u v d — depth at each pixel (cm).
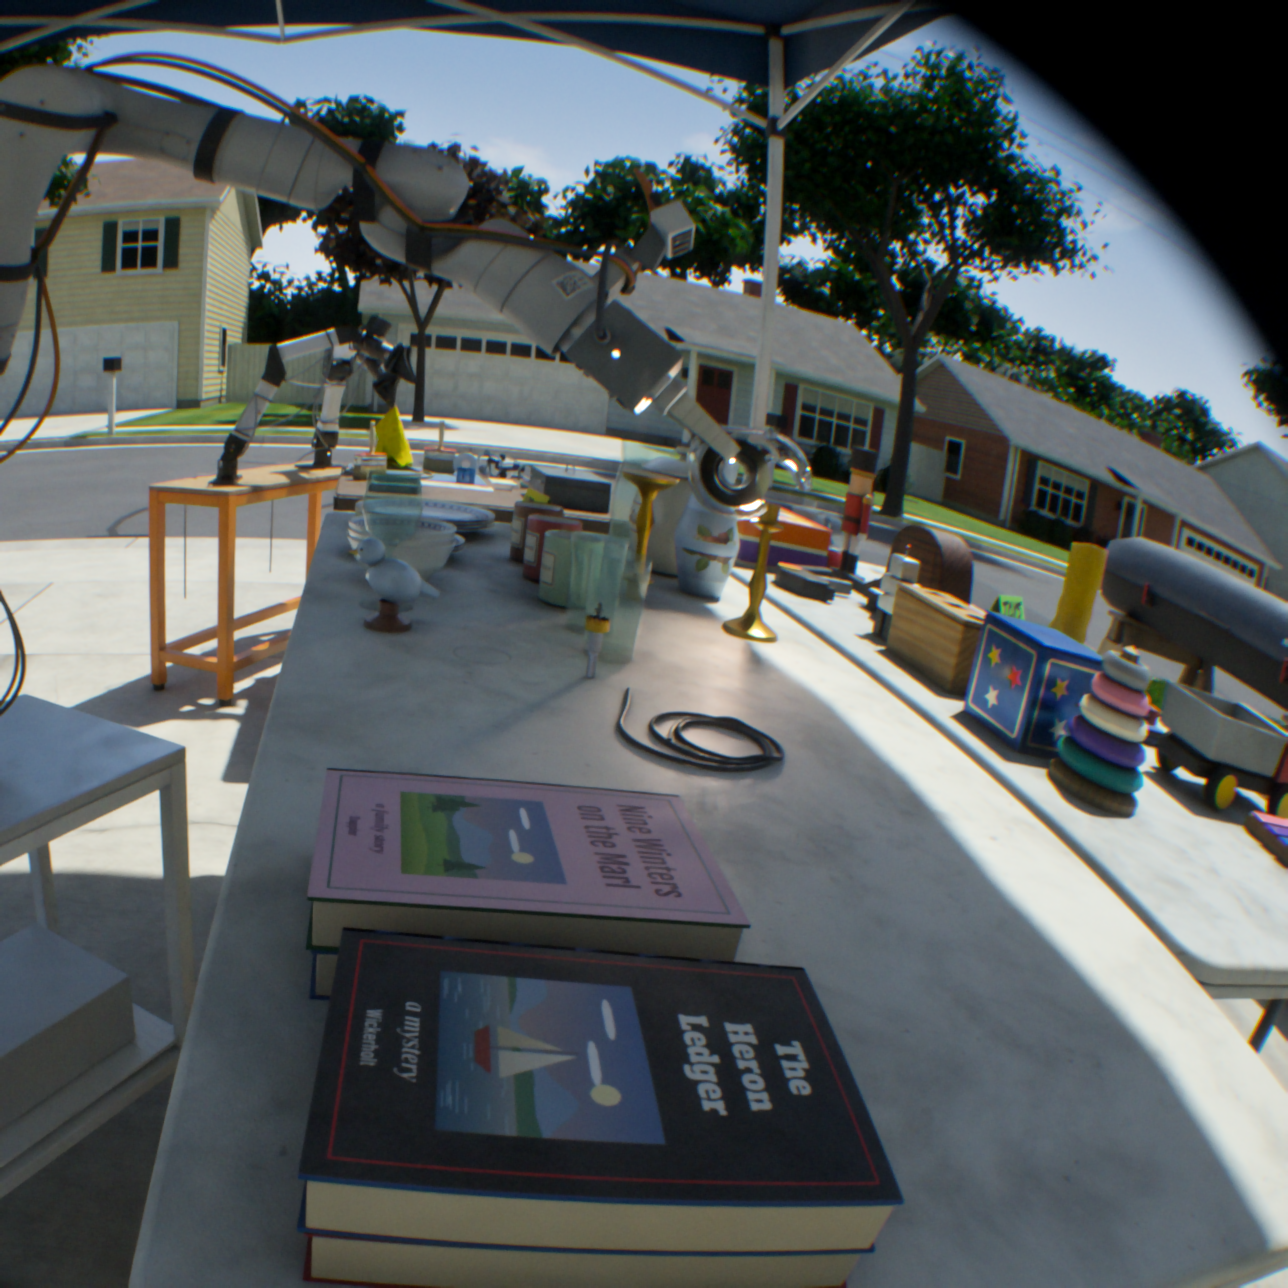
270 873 59.4
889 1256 34.6
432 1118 33.5
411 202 58.7
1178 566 231.6
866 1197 30.0
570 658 102.9
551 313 60.4
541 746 79.7
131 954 179.5
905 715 99.3
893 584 128.4
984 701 99.9
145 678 314.2
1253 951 57.7
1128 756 78.3
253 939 53.3
